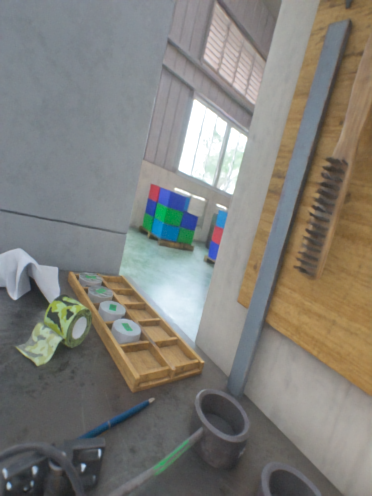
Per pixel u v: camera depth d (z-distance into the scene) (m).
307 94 0.407
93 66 0.647
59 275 0.636
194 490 0.279
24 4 0.538
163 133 6.816
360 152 0.346
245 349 0.438
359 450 0.334
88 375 0.376
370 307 0.323
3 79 0.546
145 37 0.709
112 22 0.649
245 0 7.389
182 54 6.578
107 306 0.520
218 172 8.300
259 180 0.482
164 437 0.326
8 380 0.323
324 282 0.366
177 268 4.643
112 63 0.673
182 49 6.382
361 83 0.319
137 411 0.343
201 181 7.952
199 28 6.694
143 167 6.520
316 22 0.406
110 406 0.340
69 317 0.398
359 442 0.335
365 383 0.320
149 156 6.730
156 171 6.788
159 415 0.354
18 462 0.206
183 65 6.675
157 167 6.776
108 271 0.822
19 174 0.607
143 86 0.741
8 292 0.478
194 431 0.328
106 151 0.722
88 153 0.693
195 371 0.462
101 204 0.752
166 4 0.722
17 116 0.577
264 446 0.368
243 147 8.771
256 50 8.153
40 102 0.597
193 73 6.957
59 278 0.622
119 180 0.768
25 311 0.460
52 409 0.308
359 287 0.334
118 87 0.698
